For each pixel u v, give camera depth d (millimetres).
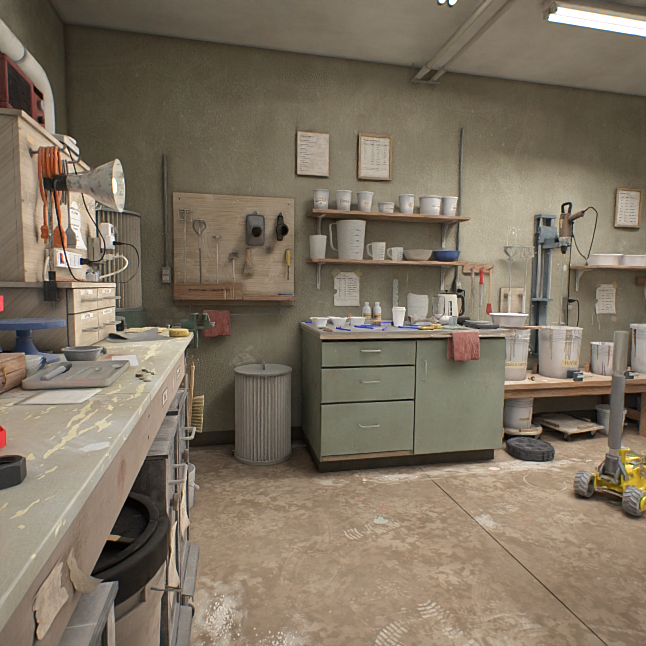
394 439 2713
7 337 1235
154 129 2906
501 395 2850
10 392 807
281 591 1650
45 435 583
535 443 3108
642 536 2046
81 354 1061
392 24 2721
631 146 3703
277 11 2606
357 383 2633
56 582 375
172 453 1123
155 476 917
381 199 3274
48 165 1247
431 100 3298
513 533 2058
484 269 3479
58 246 1288
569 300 3622
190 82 2931
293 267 3155
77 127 2809
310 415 2923
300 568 1786
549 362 3332
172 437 1019
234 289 2969
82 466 485
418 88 3269
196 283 3021
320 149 3126
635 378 3348
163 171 2920
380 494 2430
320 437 2631
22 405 724
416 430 2740
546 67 3228
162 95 2901
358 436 2661
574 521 2171
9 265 1222
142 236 2941
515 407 3265
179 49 2901
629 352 3862
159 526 723
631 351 3658
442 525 2121
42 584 348
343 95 3154
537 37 2844
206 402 3115
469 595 1640
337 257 3237
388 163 3242
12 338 1237
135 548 653
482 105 3388
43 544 342
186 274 3003
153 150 2915
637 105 3685
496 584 1702
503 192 3483
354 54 3078
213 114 2977
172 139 2934
